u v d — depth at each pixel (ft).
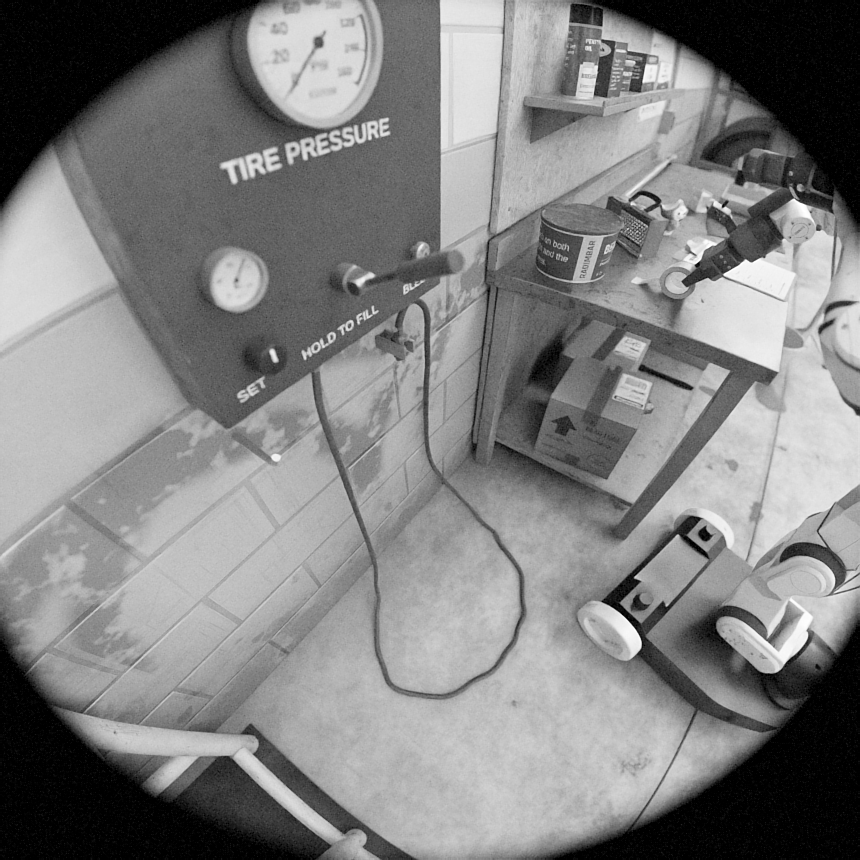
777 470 5.407
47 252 1.091
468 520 5.054
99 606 1.865
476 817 3.052
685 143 7.945
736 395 2.858
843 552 2.230
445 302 3.193
